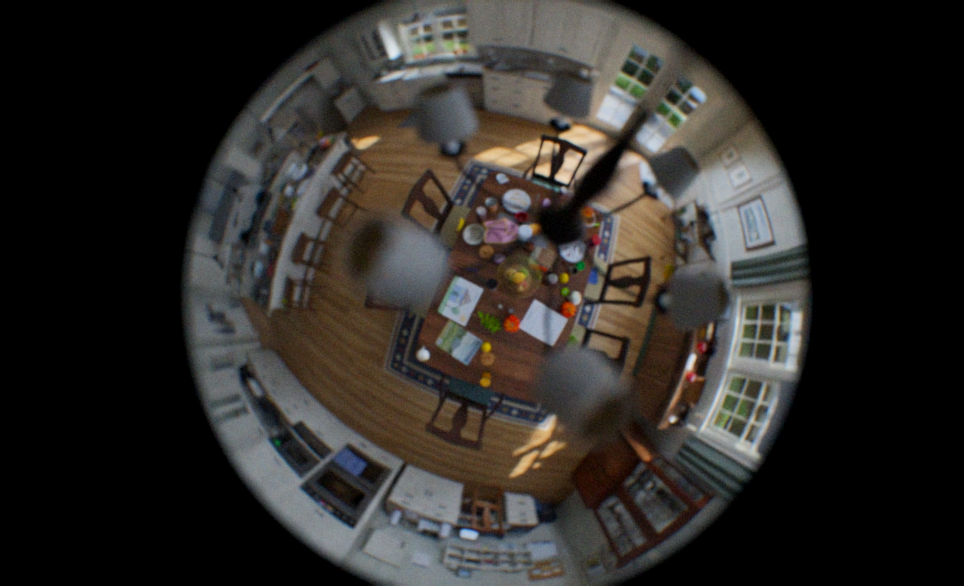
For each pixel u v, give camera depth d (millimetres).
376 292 176
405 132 2233
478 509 1437
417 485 1522
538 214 392
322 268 2094
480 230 1304
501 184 1360
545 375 233
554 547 796
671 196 270
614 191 2167
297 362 1997
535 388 243
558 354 247
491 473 1931
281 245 1183
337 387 1991
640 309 2072
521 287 1233
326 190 1734
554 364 234
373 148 2219
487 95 1839
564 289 1273
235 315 1501
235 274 1080
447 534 817
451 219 1642
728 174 715
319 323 2046
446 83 182
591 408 179
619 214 2145
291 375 1930
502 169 2165
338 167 1528
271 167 1163
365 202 2149
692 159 181
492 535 1037
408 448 1948
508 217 1340
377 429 1960
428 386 2009
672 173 224
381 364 2024
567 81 192
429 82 1564
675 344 1411
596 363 200
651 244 2125
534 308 1304
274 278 1175
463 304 1304
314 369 1999
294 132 1068
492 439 1974
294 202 1184
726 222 1010
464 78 1497
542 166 2178
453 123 235
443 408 1998
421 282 216
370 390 2000
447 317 1302
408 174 2171
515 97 1781
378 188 2161
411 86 1617
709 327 1029
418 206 2138
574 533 994
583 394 162
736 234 845
